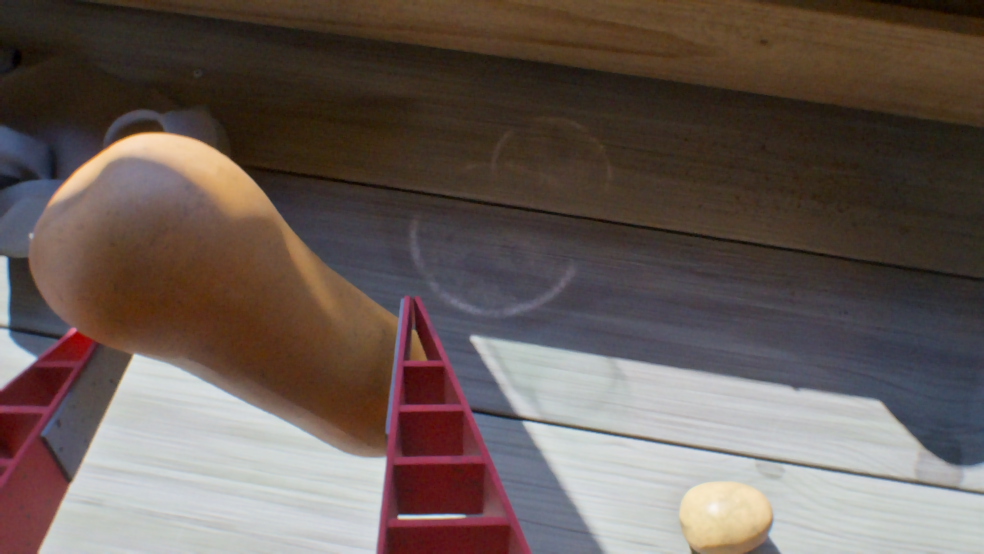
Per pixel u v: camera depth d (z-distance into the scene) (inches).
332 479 15.71
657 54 19.57
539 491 15.66
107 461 15.79
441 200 18.77
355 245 18.17
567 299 17.62
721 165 19.36
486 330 17.25
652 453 16.04
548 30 19.42
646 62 19.95
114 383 7.26
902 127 20.01
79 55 19.12
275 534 15.20
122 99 19.64
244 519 15.32
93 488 15.53
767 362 16.99
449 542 5.54
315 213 18.55
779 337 17.27
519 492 15.65
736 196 18.95
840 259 18.21
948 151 19.68
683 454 16.04
